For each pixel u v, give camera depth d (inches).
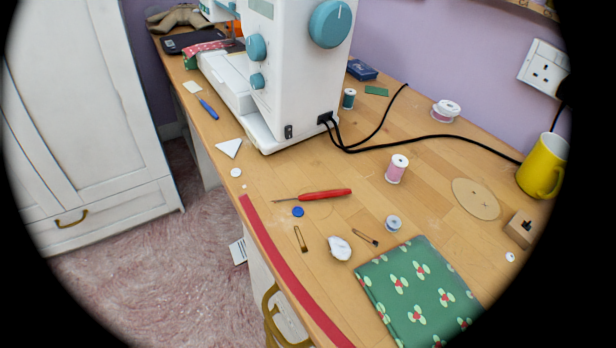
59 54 22.30
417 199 14.77
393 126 20.63
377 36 29.48
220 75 20.63
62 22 21.16
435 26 23.20
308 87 15.64
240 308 32.51
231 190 14.95
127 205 36.05
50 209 28.73
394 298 9.95
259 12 13.53
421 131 20.21
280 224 13.28
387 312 9.48
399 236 12.80
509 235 12.35
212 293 33.91
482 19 19.39
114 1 22.72
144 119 30.69
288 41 13.00
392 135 19.68
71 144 27.15
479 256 11.63
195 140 40.81
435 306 9.53
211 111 20.73
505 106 19.63
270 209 14.01
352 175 16.24
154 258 37.33
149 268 35.95
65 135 26.27
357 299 10.28
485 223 13.24
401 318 9.23
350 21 13.13
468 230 12.95
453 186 15.48
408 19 25.44
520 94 18.33
